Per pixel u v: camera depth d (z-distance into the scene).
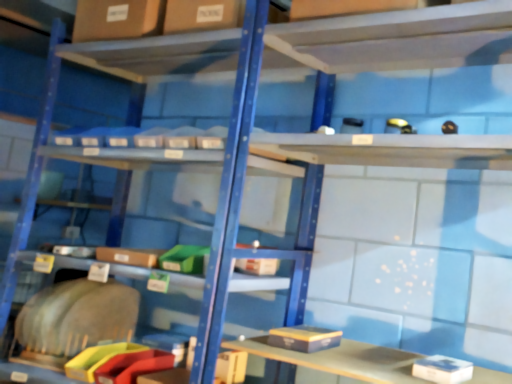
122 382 1.513
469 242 1.424
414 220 1.509
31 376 1.618
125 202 2.028
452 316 1.419
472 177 1.446
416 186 1.520
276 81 1.810
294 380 1.586
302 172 1.624
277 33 1.384
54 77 1.827
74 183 3.496
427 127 1.529
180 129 1.588
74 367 1.613
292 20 1.392
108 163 1.984
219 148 1.454
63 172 3.440
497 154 1.224
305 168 1.632
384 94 1.610
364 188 1.596
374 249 1.554
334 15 1.332
